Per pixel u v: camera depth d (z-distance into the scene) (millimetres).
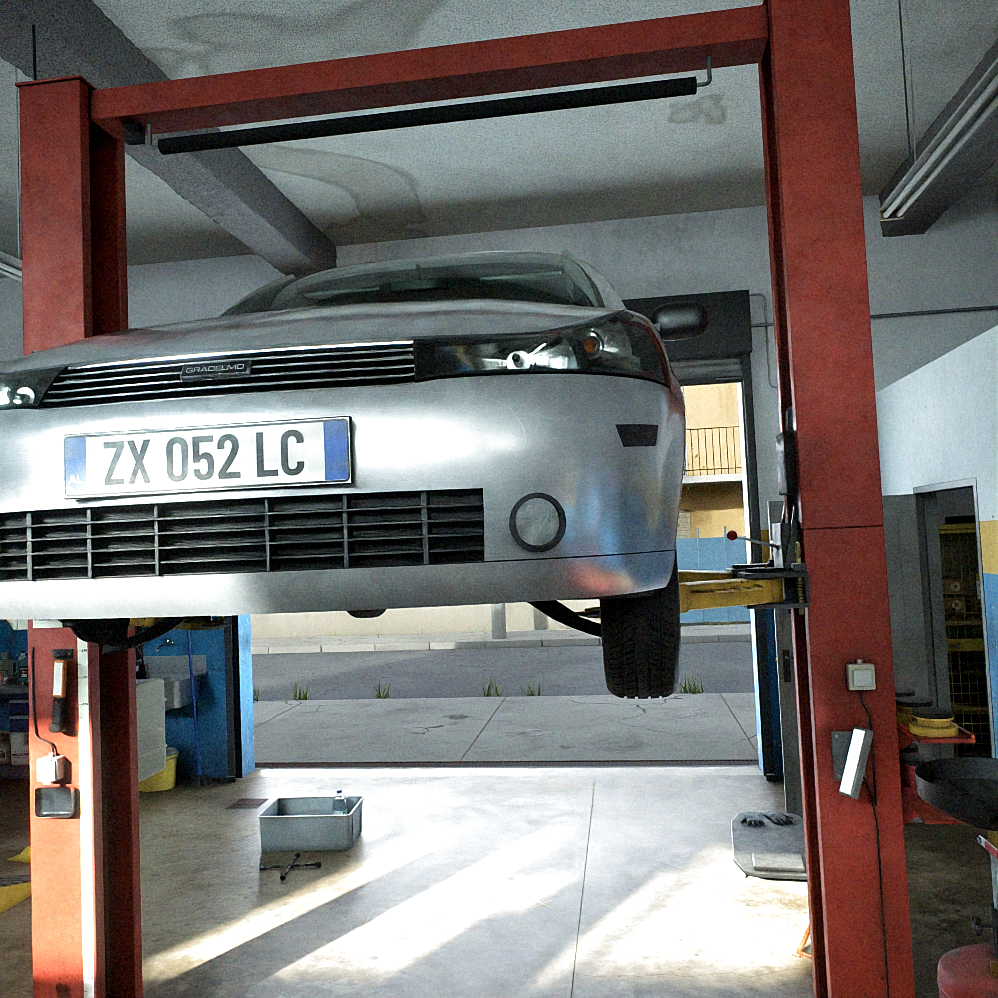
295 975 3728
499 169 5764
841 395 2834
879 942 2744
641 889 4472
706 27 3017
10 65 4308
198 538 1486
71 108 3288
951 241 6404
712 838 5168
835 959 2760
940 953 3677
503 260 3198
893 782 2758
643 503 1613
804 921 4030
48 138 3297
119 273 3497
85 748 3165
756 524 6389
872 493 2806
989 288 6351
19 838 5727
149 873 4996
